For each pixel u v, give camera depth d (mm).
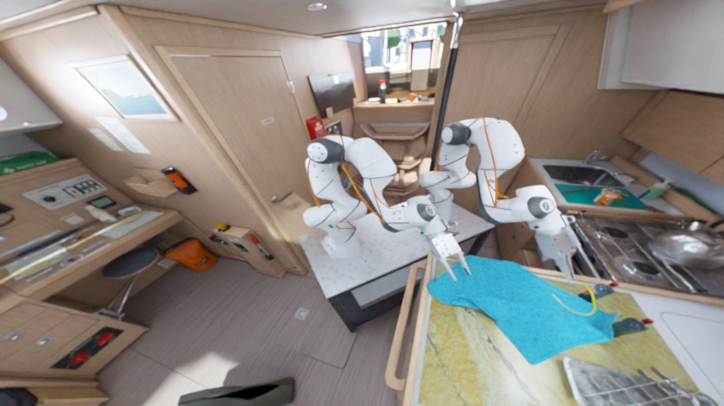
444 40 1327
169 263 1954
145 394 1202
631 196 1192
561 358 587
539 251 1351
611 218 1092
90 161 1315
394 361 657
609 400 482
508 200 644
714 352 577
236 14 736
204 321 1541
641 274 798
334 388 1166
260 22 874
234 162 967
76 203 1380
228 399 825
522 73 1339
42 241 1287
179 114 765
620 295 724
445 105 1279
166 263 1931
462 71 1420
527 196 611
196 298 1709
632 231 1025
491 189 700
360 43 1905
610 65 1154
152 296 1754
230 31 842
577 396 505
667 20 835
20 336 992
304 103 1352
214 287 1787
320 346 1348
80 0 498
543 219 638
